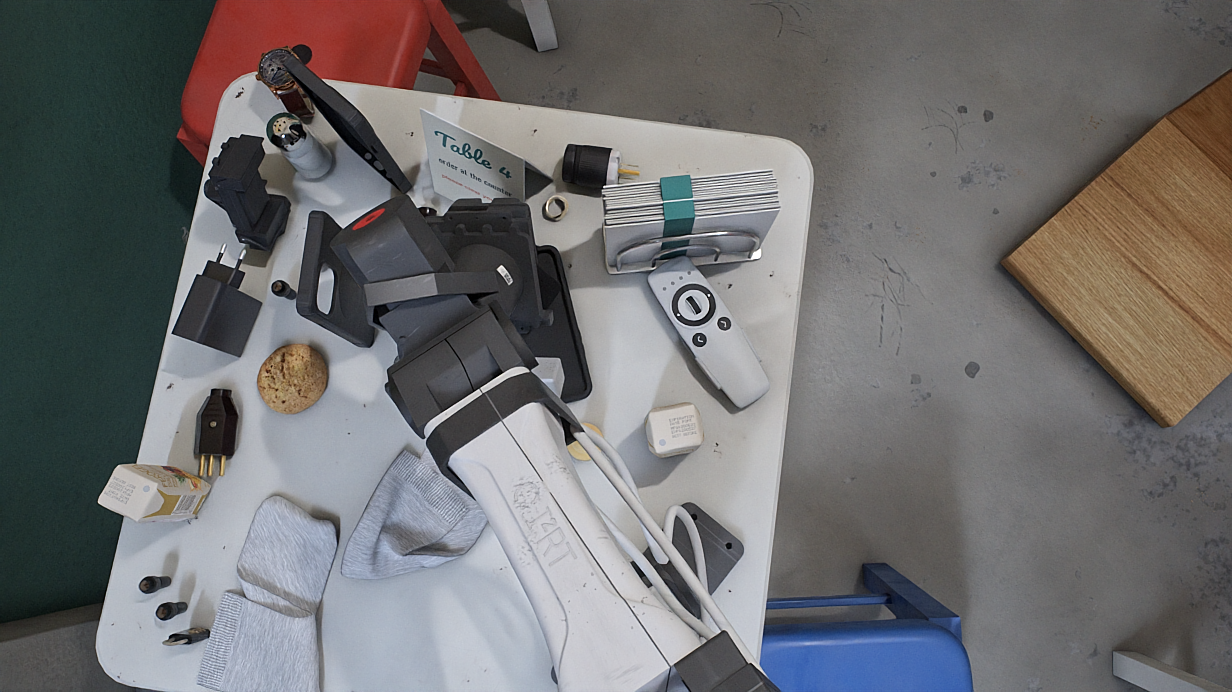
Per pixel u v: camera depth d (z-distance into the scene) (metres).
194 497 0.772
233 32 1.176
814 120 1.613
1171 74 1.612
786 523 1.495
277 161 0.859
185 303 0.750
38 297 1.148
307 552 0.792
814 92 1.621
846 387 1.531
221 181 0.737
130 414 1.405
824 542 1.488
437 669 0.777
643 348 0.820
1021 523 1.486
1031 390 1.523
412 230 0.521
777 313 0.823
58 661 1.246
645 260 0.827
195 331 0.745
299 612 0.779
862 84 1.622
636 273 0.832
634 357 0.819
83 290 1.234
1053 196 1.579
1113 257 1.500
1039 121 1.603
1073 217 1.513
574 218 0.843
